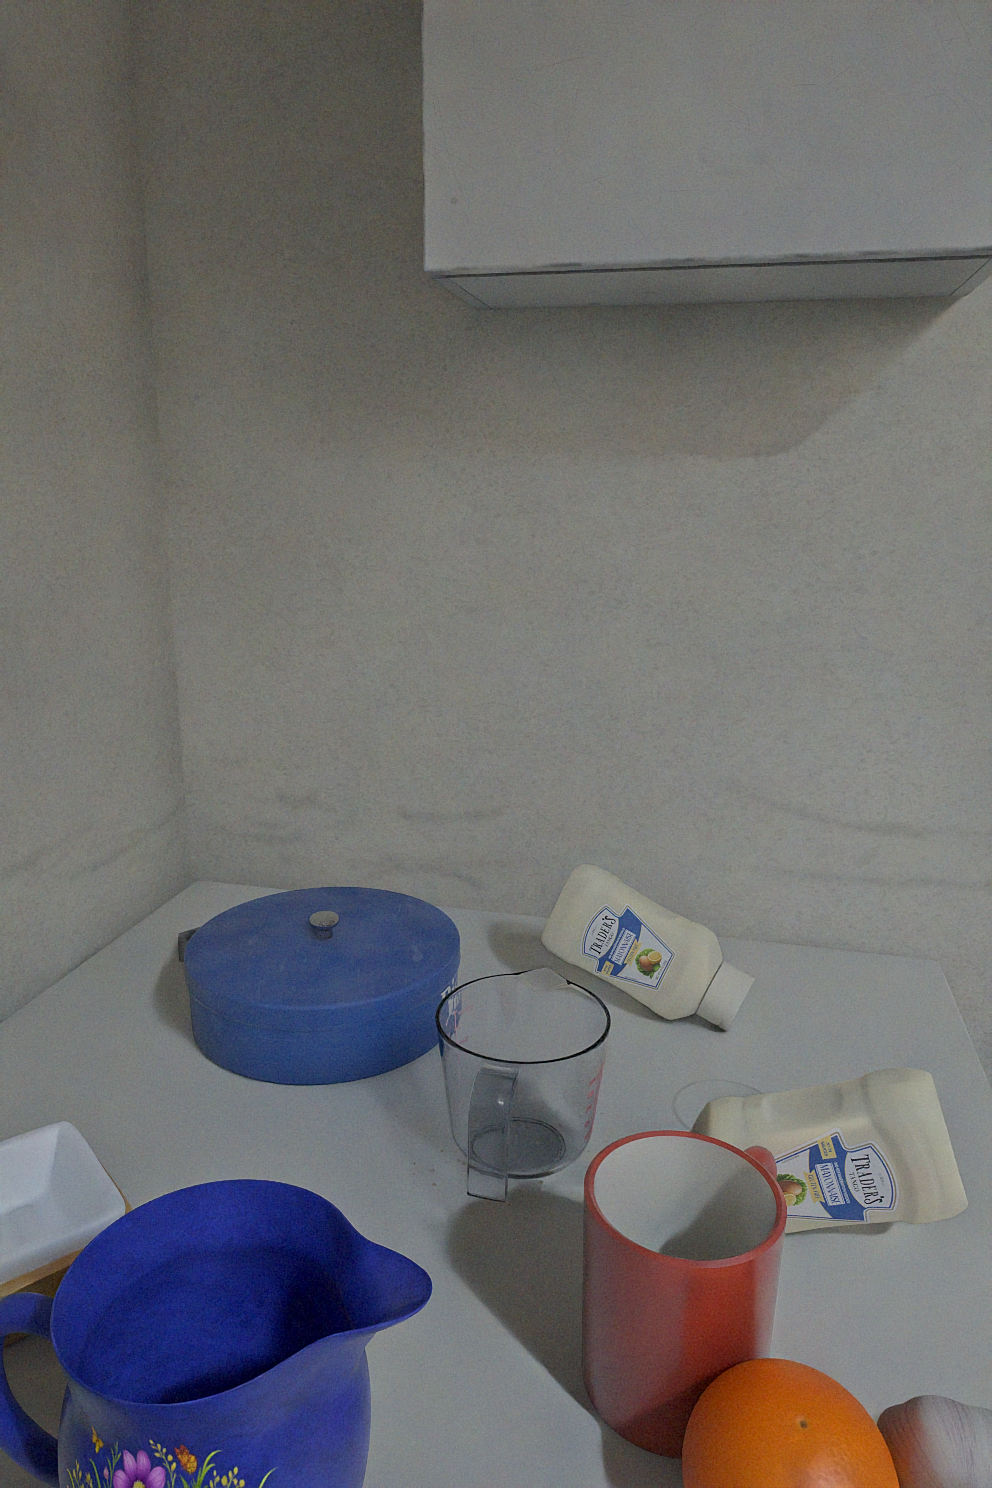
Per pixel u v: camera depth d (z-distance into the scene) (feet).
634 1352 1.258
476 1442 1.309
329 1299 1.212
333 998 2.044
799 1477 1.070
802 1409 1.125
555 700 2.829
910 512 2.499
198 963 2.186
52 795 2.553
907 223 1.921
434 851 3.032
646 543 2.666
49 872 2.562
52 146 2.390
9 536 2.339
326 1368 1.000
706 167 1.977
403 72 2.522
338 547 2.868
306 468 2.832
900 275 2.125
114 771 2.806
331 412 2.777
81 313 2.535
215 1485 0.945
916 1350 1.455
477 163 2.072
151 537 2.905
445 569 2.810
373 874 3.100
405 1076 2.109
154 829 3.026
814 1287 1.567
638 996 2.321
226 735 3.100
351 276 2.674
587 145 2.016
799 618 2.622
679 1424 1.262
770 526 2.583
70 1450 0.993
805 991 2.480
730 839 2.810
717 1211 1.437
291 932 2.327
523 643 2.810
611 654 2.760
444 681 2.892
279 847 3.154
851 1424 1.124
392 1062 2.117
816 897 2.793
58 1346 0.994
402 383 2.712
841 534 2.549
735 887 2.841
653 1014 2.365
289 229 2.682
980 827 2.645
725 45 1.919
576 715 2.826
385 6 2.495
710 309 2.492
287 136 2.625
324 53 2.554
